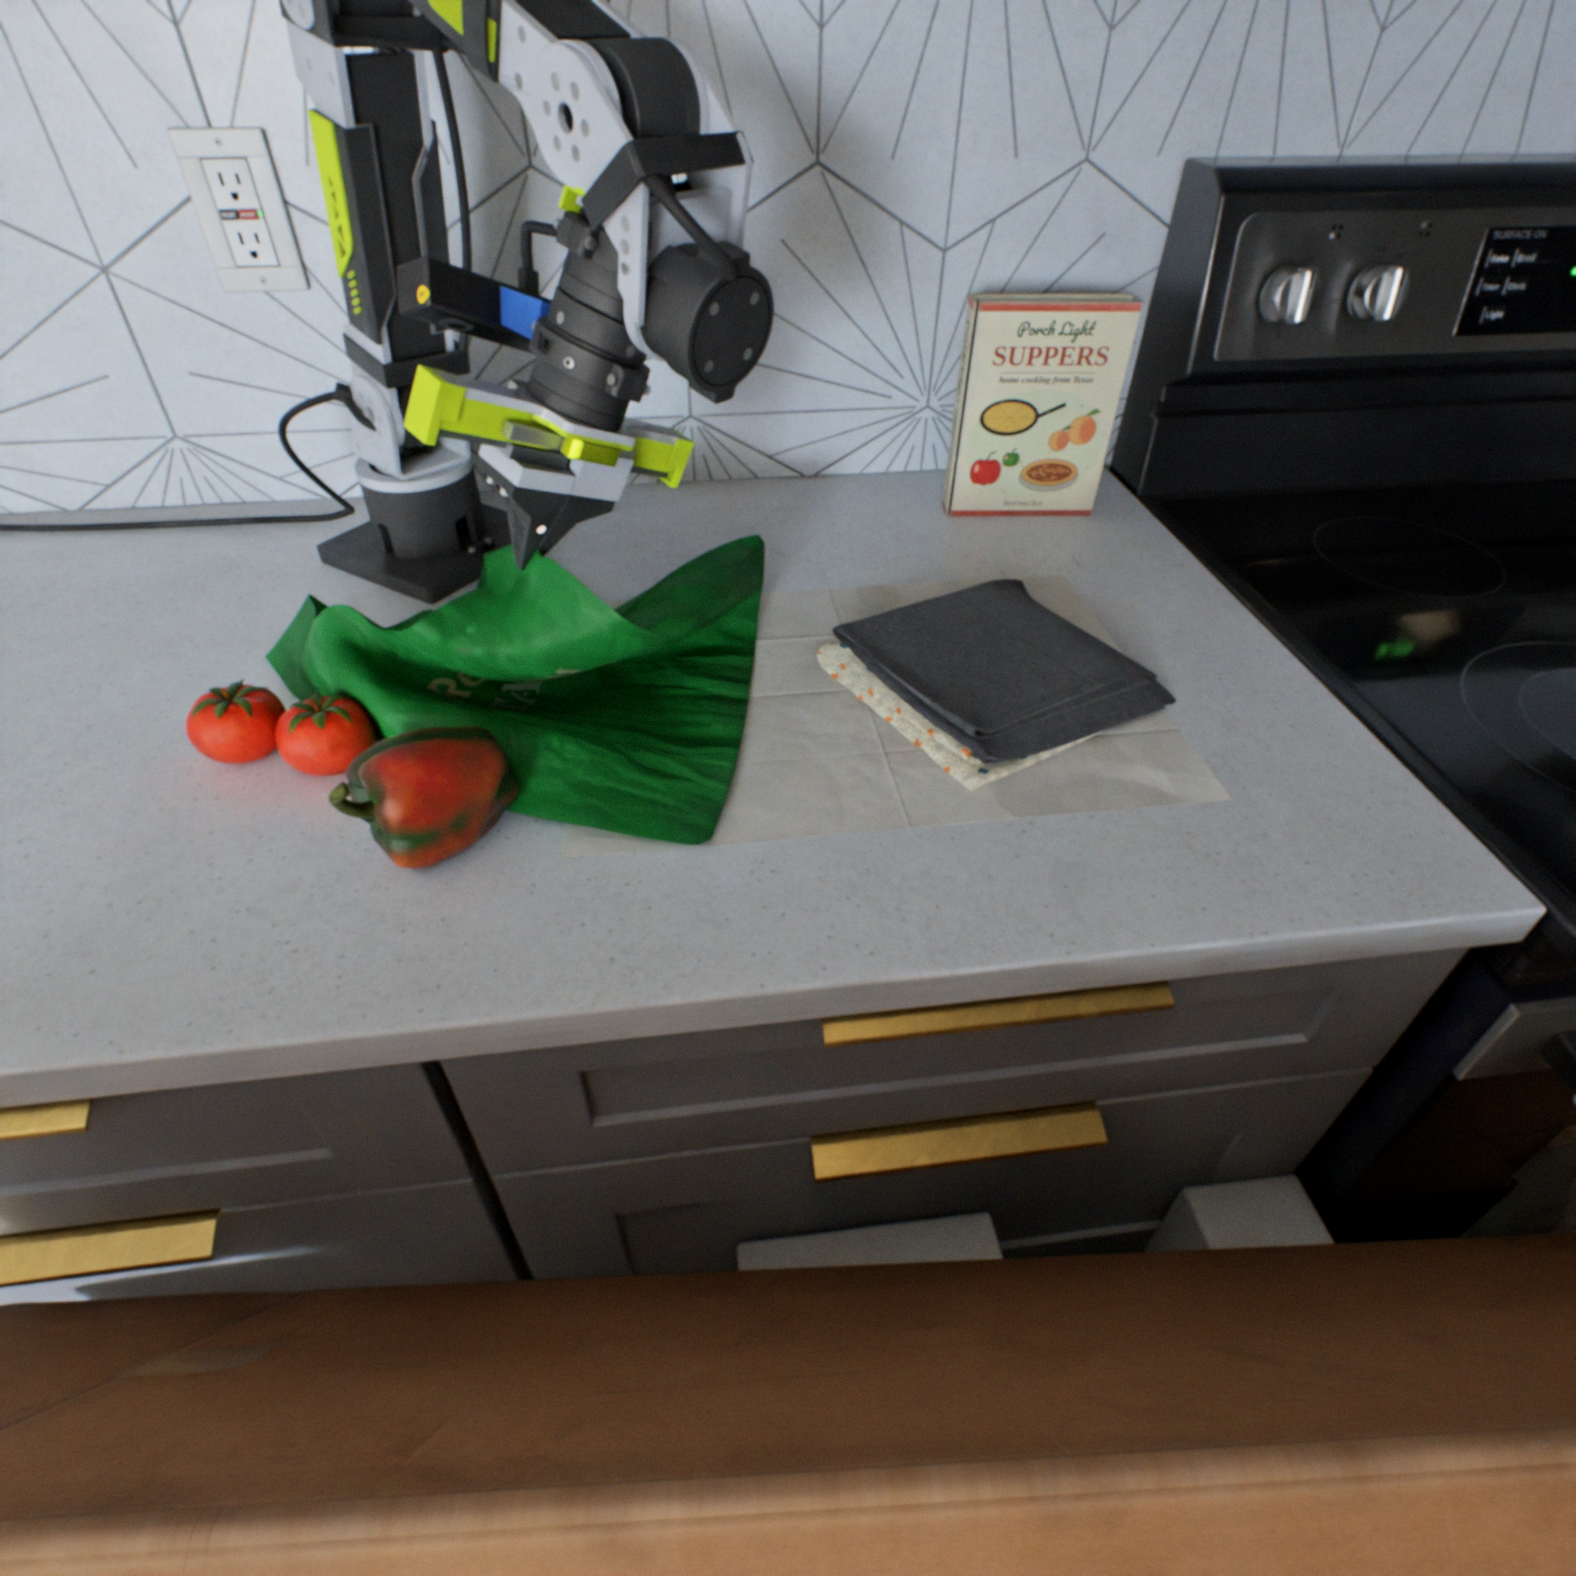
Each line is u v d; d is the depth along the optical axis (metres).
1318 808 0.580
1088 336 0.788
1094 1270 0.576
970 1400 0.338
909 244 0.834
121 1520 0.262
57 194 0.730
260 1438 0.327
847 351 0.888
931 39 0.740
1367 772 0.607
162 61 0.688
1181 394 0.881
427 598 0.758
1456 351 0.853
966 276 0.858
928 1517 0.270
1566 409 0.944
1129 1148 0.703
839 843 0.553
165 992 0.469
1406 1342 0.402
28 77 0.684
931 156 0.792
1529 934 0.541
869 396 0.919
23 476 0.863
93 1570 0.254
